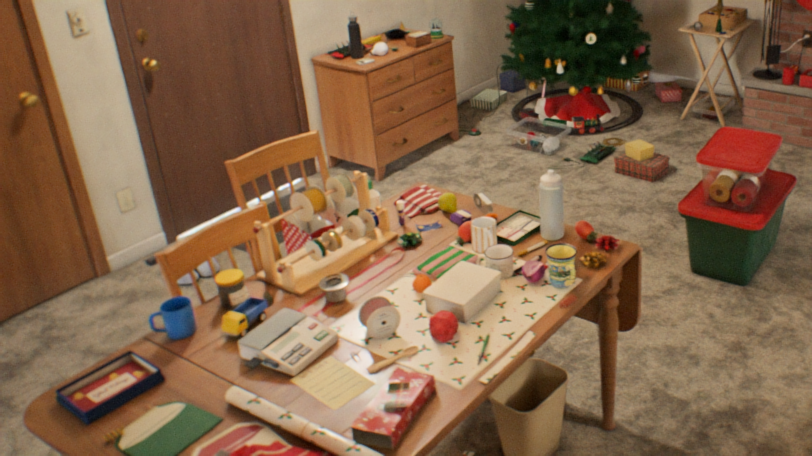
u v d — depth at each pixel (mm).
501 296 2484
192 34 4209
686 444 2951
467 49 6145
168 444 1936
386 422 1927
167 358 2238
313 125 5020
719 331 3557
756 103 5422
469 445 2963
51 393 2117
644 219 4490
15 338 3598
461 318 2356
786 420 3053
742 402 3146
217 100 4413
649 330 3572
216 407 2057
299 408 2047
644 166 4895
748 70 6107
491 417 3094
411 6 5538
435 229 2870
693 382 3256
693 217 3795
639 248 2776
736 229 3703
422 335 2312
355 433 1945
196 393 2106
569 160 5201
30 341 3576
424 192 3072
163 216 4265
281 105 4782
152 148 4135
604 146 5309
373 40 5154
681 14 6235
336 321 2381
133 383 2129
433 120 5268
